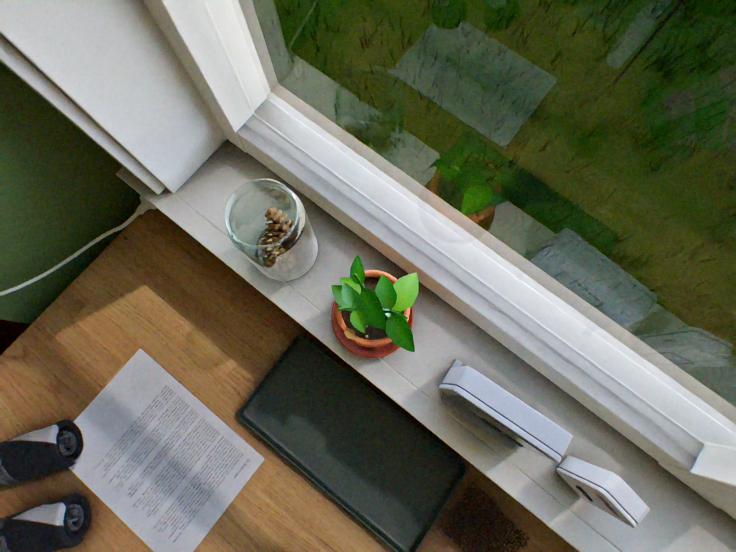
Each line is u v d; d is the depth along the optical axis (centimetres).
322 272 54.4
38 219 66.9
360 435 68.0
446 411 50.3
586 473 42.9
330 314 53.0
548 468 48.7
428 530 63.1
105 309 73.3
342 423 68.5
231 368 70.9
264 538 64.6
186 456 67.4
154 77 43.4
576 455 49.1
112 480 66.4
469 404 41.9
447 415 50.1
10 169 58.5
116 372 70.6
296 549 64.2
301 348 71.5
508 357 51.9
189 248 76.2
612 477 39.3
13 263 68.1
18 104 54.2
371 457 67.2
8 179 59.1
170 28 38.5
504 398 40.6
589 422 50.0
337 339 52.3
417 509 65.4
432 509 65.4
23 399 69.4
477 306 48.1
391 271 54.5
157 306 73.5
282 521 65.2
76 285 74.3
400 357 51.8
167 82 45.1
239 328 72.6
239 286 74.5
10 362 70.9
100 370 70.7
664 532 47.2
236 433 68.3
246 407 68.8
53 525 58.6
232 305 73.6
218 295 74.0
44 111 57.4
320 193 51.5
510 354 52.0
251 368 70.9
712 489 43.4
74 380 70.2
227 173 57.8
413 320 50.7
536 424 40.0
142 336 72.1
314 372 70.5
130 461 67.1
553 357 46.7
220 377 70.5
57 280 78.1
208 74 43.9
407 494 65.9
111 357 71.2
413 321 52.9
